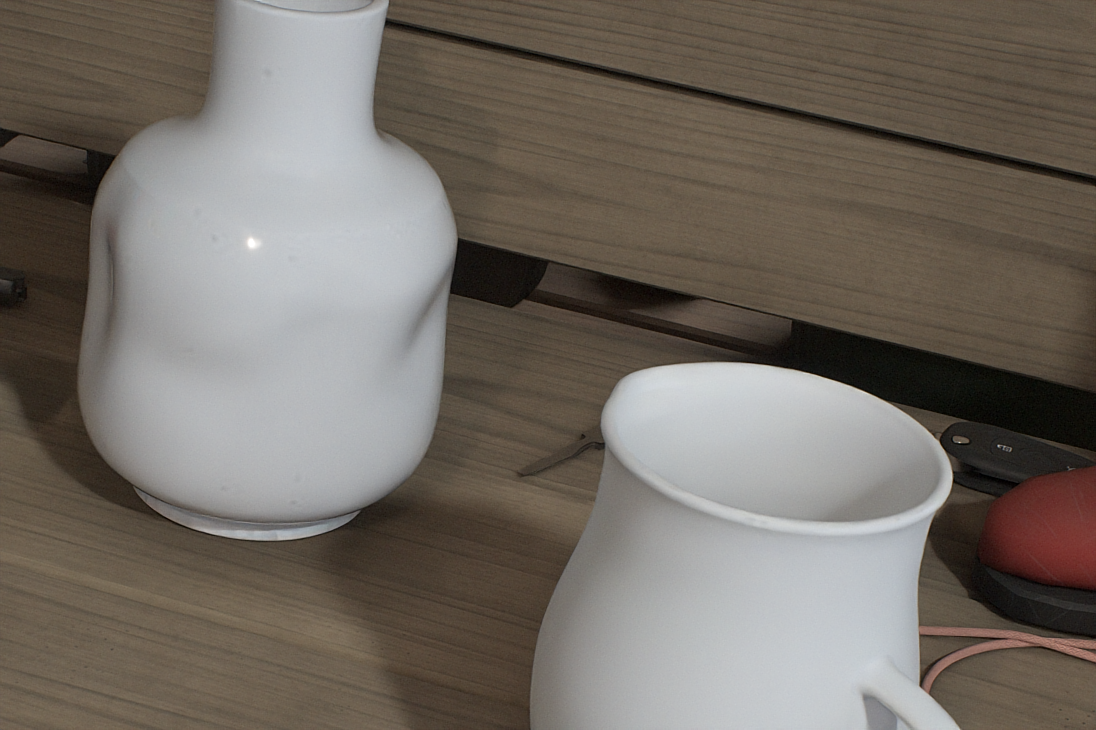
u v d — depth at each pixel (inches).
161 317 35.91
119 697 34.30
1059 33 41.86
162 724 33.88
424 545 38.75
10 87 48.25
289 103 35.50
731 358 58.88
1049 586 38.66
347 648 36.02
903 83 43.01
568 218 45.93
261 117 35.65
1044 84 42.29
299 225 35.31
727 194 44.81
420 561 38.32
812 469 31.79
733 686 29.14
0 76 48.21
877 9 42.60
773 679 29.11
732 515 28.26
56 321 43.82
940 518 41.47
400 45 45.48
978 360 44.72
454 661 36.05
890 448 30.89
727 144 44.42
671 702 29.37
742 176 44.59
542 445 42.01
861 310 44.99
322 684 35.15
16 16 47.56
